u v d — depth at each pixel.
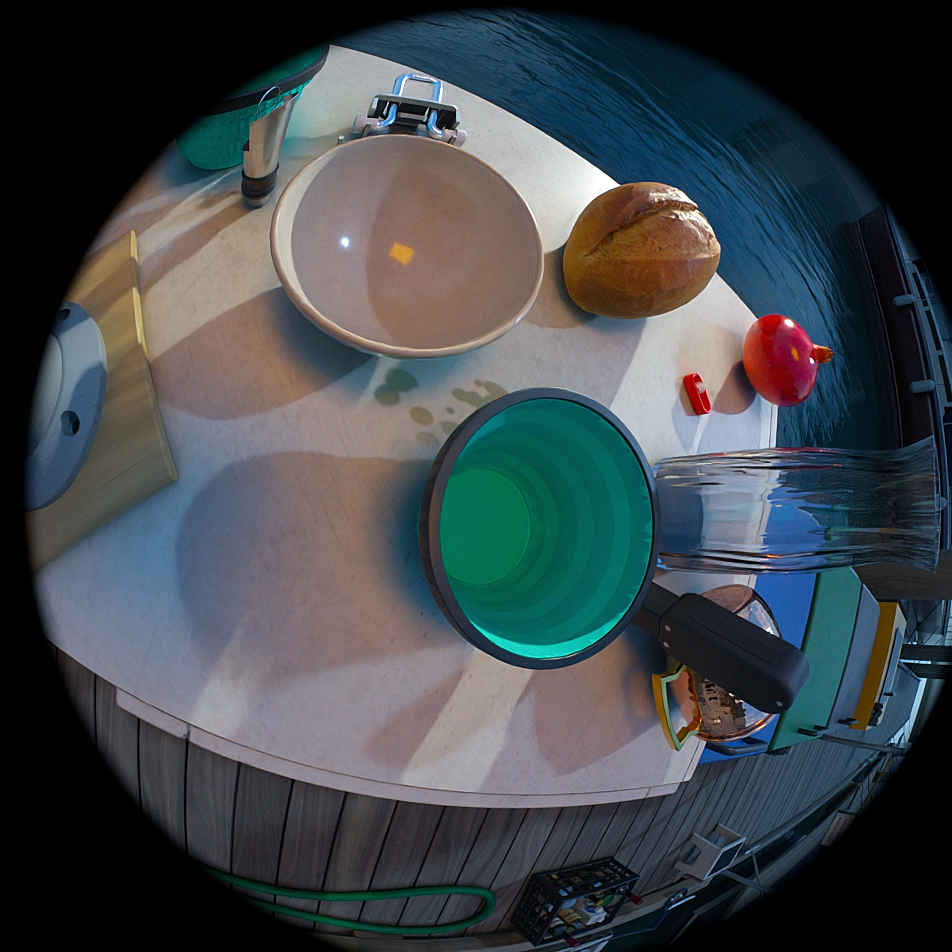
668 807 1.447
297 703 0.183
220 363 0.174
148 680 0.144
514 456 0.223
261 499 0.184
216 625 0.168
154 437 0.147
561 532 0.230
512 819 1.101
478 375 0.240
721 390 0.349
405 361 0.220
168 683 0.150
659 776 0.298
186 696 0.154
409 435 0.220
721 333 0.360
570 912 1.053
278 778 0.808
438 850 0.980
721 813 1.678
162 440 0.150
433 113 0.207
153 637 0.150
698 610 0.218
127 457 0.140
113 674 0.133
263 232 0.182
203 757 0.720
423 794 0.215
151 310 0.153
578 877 1.130
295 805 0.815
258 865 0.712
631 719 0.282
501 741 0.234
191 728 0.157
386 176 0.180
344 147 0.146
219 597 0.170
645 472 0.186
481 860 1.039
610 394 0.284
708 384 0.340
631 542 0.199
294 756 0.178
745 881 1.306
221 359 0.175
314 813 0.835
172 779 0.655
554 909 0.946
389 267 0.211
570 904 1.059
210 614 0.167
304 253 0.169
